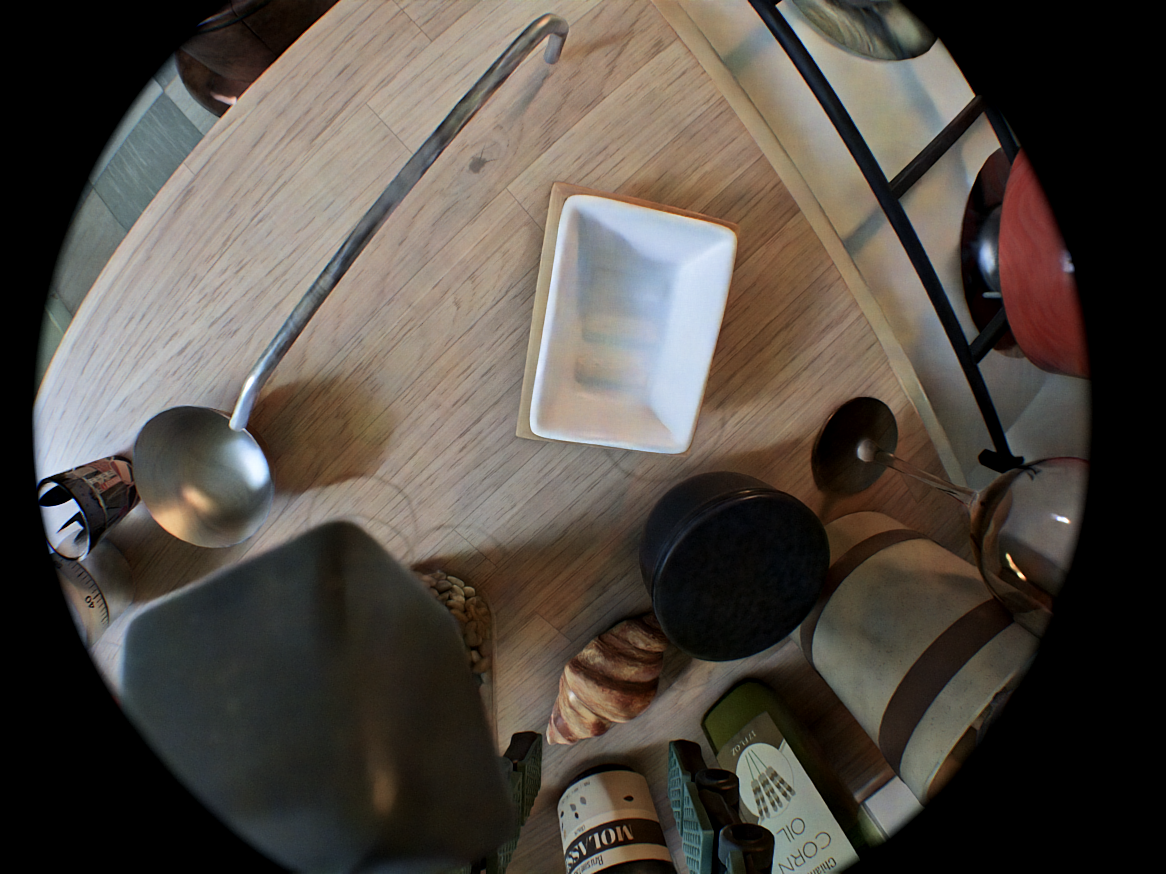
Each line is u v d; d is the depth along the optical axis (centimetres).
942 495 33.5
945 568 24.3
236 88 76.2
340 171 22.6
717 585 24.0
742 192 25.6
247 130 21.3
